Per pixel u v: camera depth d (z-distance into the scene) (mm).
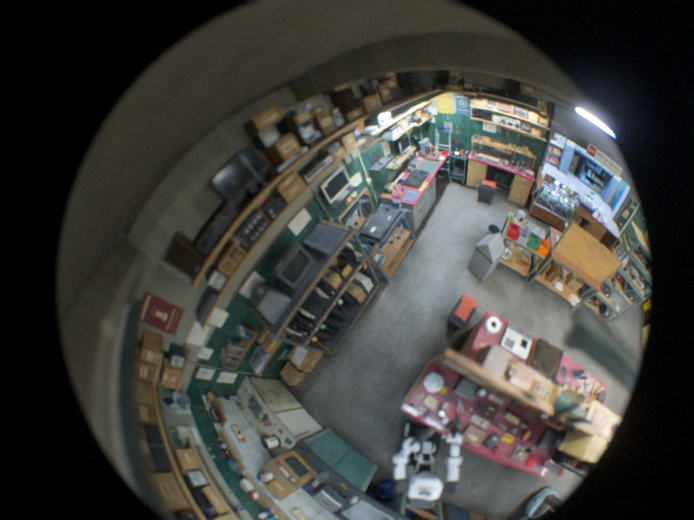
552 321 1683
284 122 1125
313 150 1313
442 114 2528
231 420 1659
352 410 2337
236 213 1141
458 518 676
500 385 767
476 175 2986
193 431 1015
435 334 2450
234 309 1758
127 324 339
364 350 2717
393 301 2913
